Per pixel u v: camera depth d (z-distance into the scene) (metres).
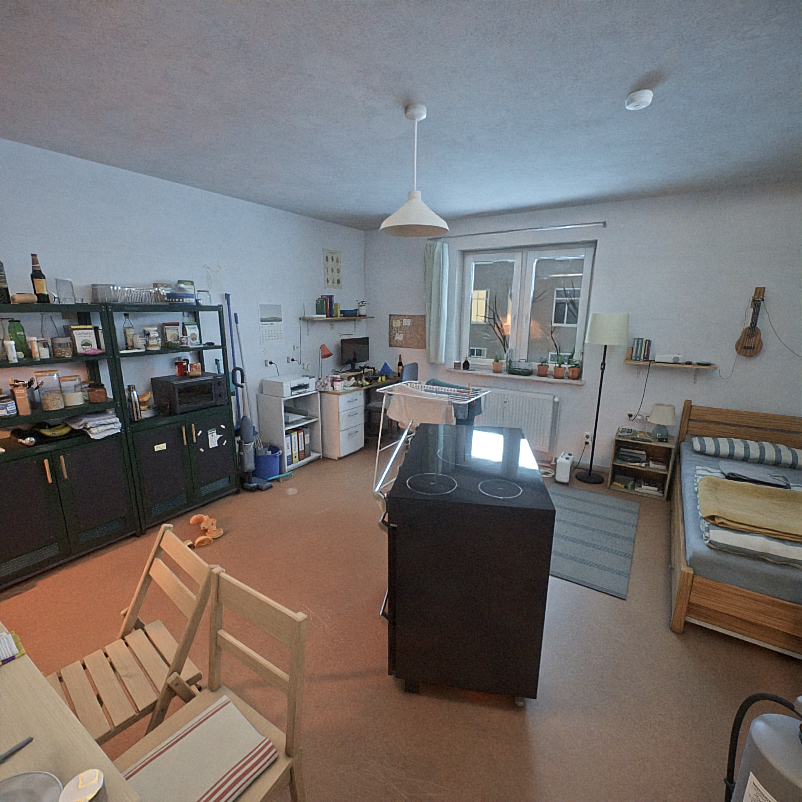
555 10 1.280
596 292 3.783
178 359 3.294
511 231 3.930
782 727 0.969
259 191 3.326
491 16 1.308
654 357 3.634
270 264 3.928
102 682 1.259
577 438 4.127
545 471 4.022
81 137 2.278
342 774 1.418
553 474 3.955
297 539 2.845
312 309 4.467
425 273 4.460
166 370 3.231
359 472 4.003
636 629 2.069
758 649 1.952
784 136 2.197
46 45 1.471
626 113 1.951
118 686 1.246
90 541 2.609
